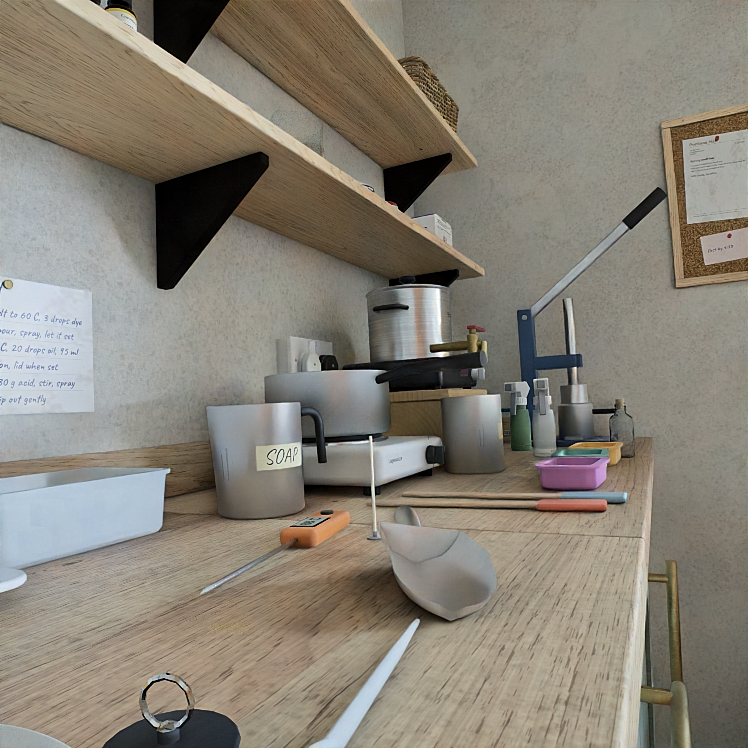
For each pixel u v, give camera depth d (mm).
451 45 1653
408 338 1045
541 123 1531
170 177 779
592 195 1469
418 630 275
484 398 855
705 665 1325
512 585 334
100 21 465
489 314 1586
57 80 535
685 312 1366
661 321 1390
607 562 369
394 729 190
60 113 595
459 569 350
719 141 1329
